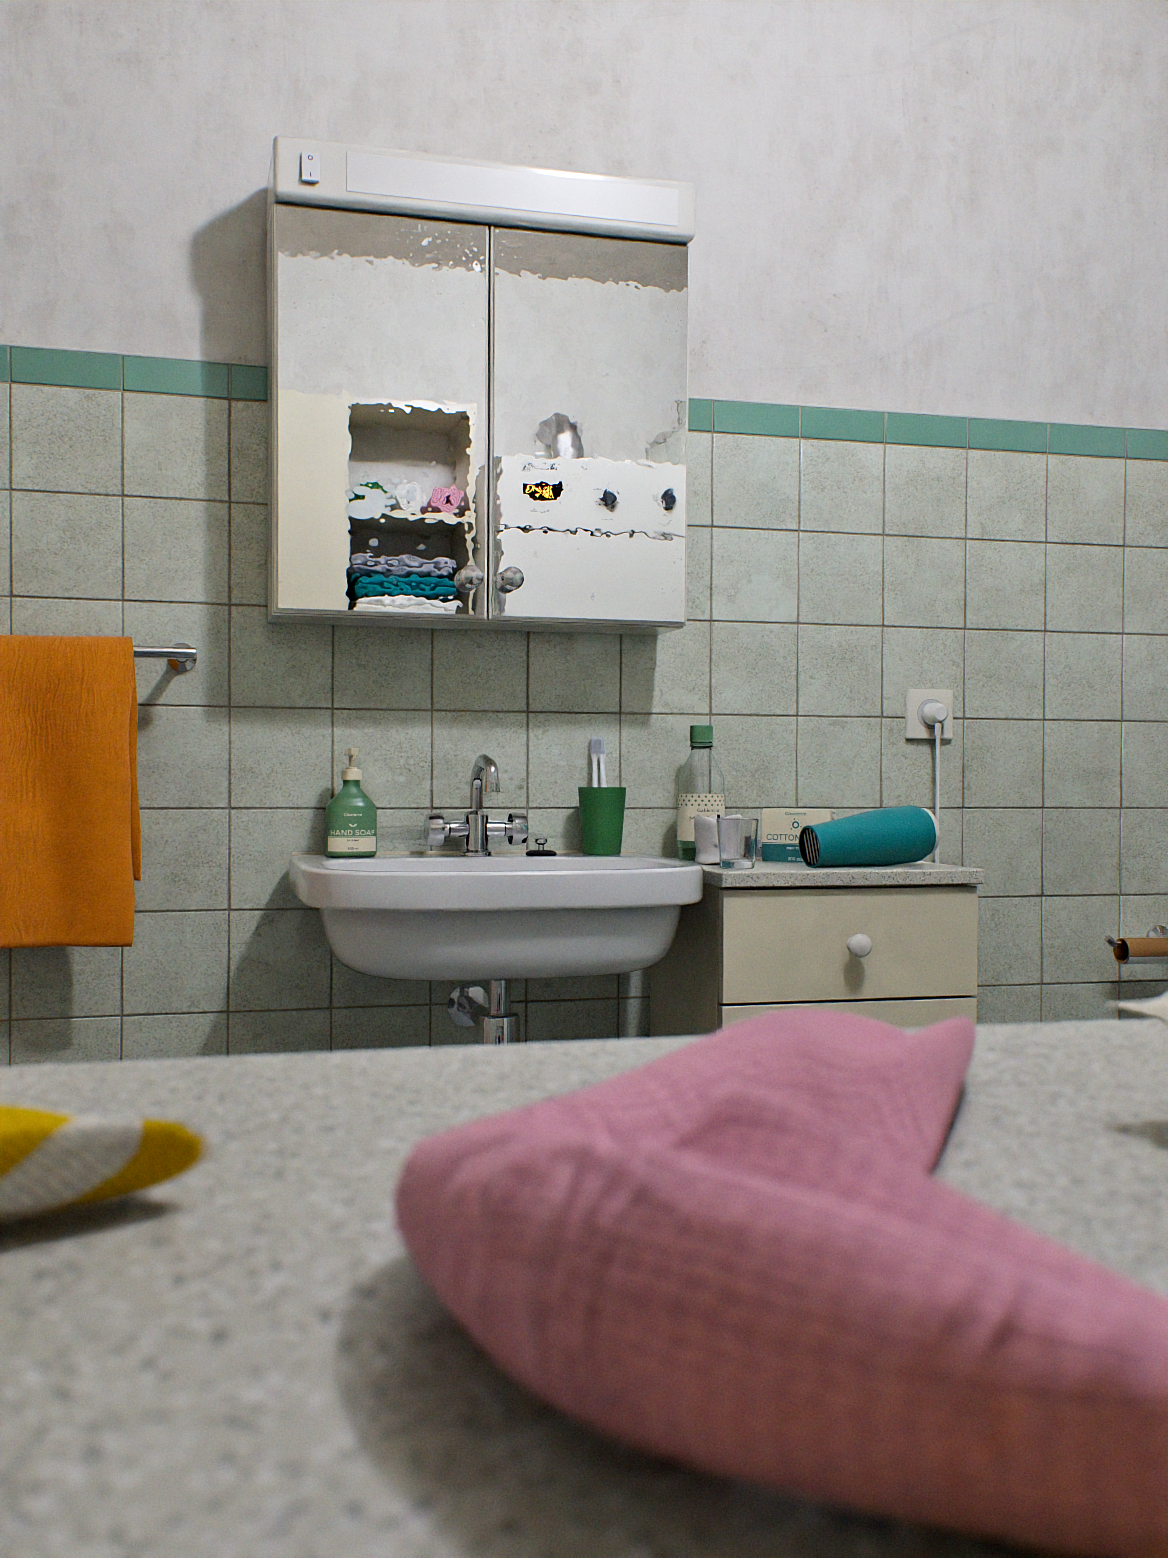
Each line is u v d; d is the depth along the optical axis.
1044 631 2.585
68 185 2.175
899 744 2.516
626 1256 0.166
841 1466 0.149
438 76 2.310
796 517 2.463
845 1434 0.148
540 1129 0.275
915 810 2.229
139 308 2.202
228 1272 0.239
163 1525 0.160
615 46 2.381
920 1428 0.146
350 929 1.931
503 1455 0.176
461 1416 0.187
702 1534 0.159
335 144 2.096
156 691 2.208
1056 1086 0.385
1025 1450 0.143
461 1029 2.331
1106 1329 0.149
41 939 2.073
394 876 1.884
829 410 2.475
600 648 2.380
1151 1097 0.374
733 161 2.434
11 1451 0.178
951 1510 0.147
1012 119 2.560
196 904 2.227
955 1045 0.353
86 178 2.181
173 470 2.210
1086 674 2.605
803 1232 0.160
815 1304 0.153
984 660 2.554
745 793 2.447
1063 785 2.596
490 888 1.902
